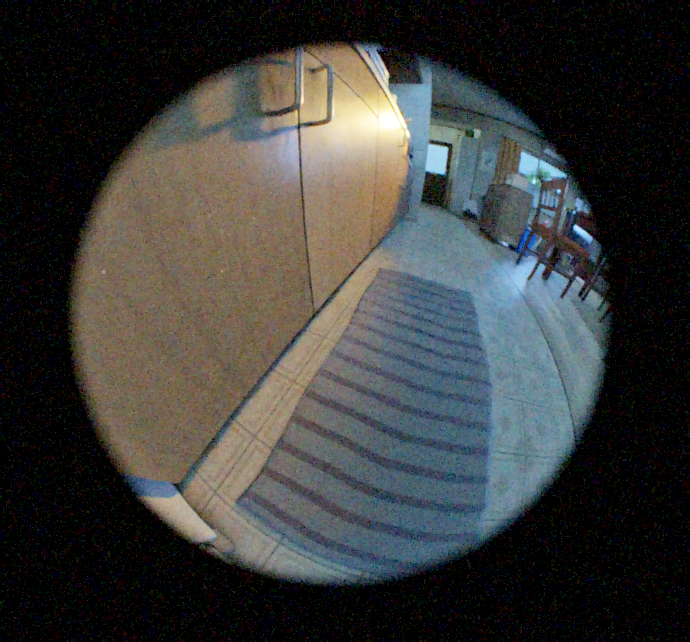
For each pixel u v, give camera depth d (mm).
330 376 380
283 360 422
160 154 60
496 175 1965
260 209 188
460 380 359
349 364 405
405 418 306
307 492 202
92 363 51
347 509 181
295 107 120
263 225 203
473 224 2354
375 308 560
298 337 480
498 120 1226
